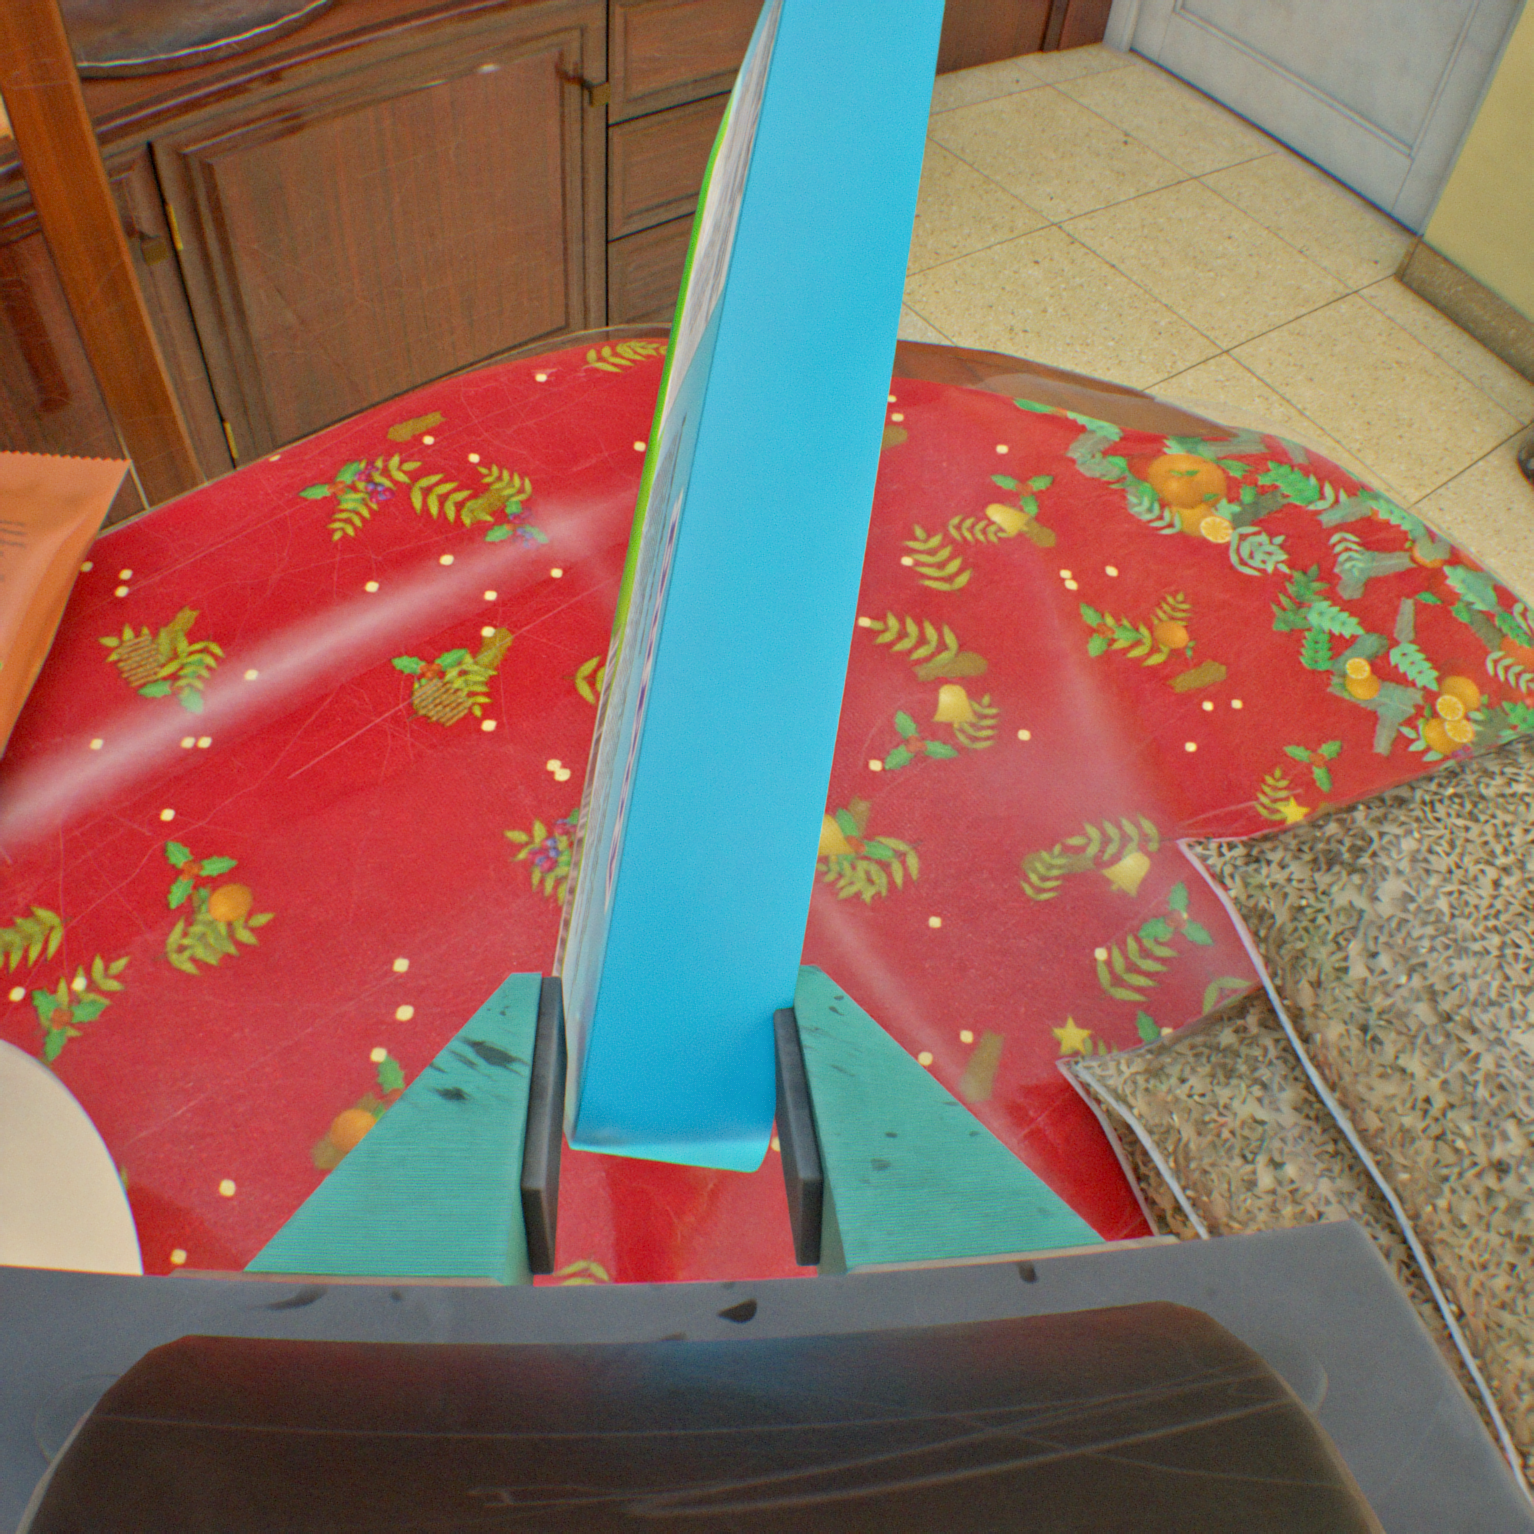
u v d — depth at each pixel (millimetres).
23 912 312
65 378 1075
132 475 676
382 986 311
